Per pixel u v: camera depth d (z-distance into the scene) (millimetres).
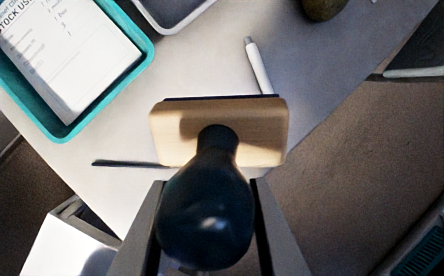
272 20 399
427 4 429
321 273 1263
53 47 355
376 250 1293
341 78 419
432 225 1192
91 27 359
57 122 362
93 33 360
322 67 414
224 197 59
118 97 381
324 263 1260
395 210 1288
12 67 353
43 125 330
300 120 416
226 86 398
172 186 64
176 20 380
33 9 347
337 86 419
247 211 62
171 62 386
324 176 1223
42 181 1075
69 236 570
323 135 1207
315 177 1218
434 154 1294
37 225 1086
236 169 71
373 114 1230
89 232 593
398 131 1254
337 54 415
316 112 418
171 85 388
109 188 389
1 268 1077
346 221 1256
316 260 1254
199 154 76
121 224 395
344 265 1276
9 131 895
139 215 73
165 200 62
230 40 394
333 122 1208
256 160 100
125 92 382
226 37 393
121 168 389
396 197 1282
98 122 380
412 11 426
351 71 420
